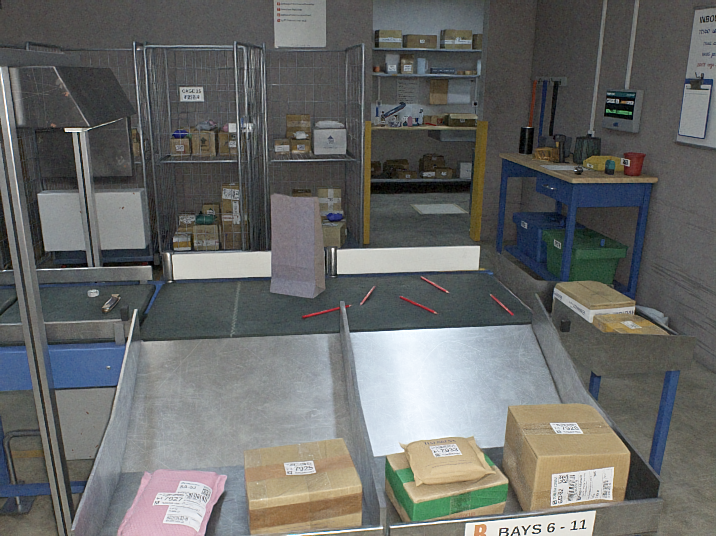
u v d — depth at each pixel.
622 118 3.912
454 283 2.107
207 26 4.905
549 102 5.035
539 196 5.291
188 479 1.287
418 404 1.562
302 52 5.060
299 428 1.491
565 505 1.222
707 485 2.311
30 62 1.501
